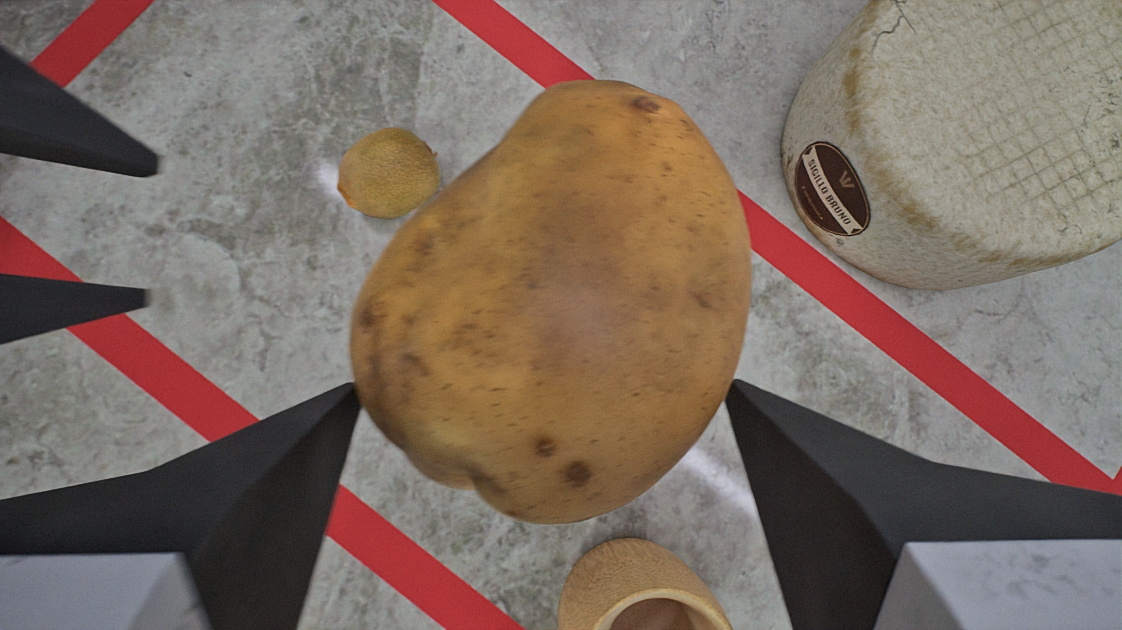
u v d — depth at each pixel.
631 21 0.387
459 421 0.091
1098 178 0.285
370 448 0.340
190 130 0.358
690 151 0.100
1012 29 0.293
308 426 0.099
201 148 0.357
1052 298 0.380
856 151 0.294
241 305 0.347
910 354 0.369
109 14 0.365
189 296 0.345
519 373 0.087
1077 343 0.377
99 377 0.336
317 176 0.360
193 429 0.335
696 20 0.390
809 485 0.087
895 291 0.374
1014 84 0.289
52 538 0.068
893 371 0.367
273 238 0.353
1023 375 0.372
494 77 0.376
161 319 0.343
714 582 0.343
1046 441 0.367
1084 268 0.384
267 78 0.366
